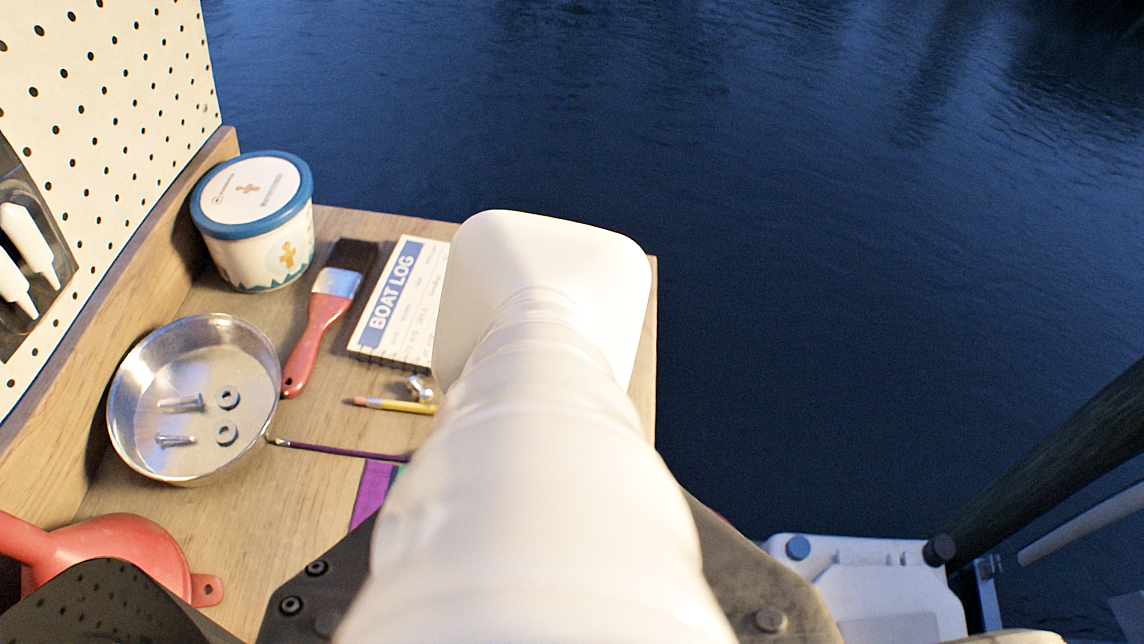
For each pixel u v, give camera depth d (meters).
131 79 0.349
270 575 0.369
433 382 0.488
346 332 0.506
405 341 0.496
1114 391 1.359
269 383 0.450
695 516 0.098
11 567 0.304
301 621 0.071
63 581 0.173
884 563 0.974
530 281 0.153
